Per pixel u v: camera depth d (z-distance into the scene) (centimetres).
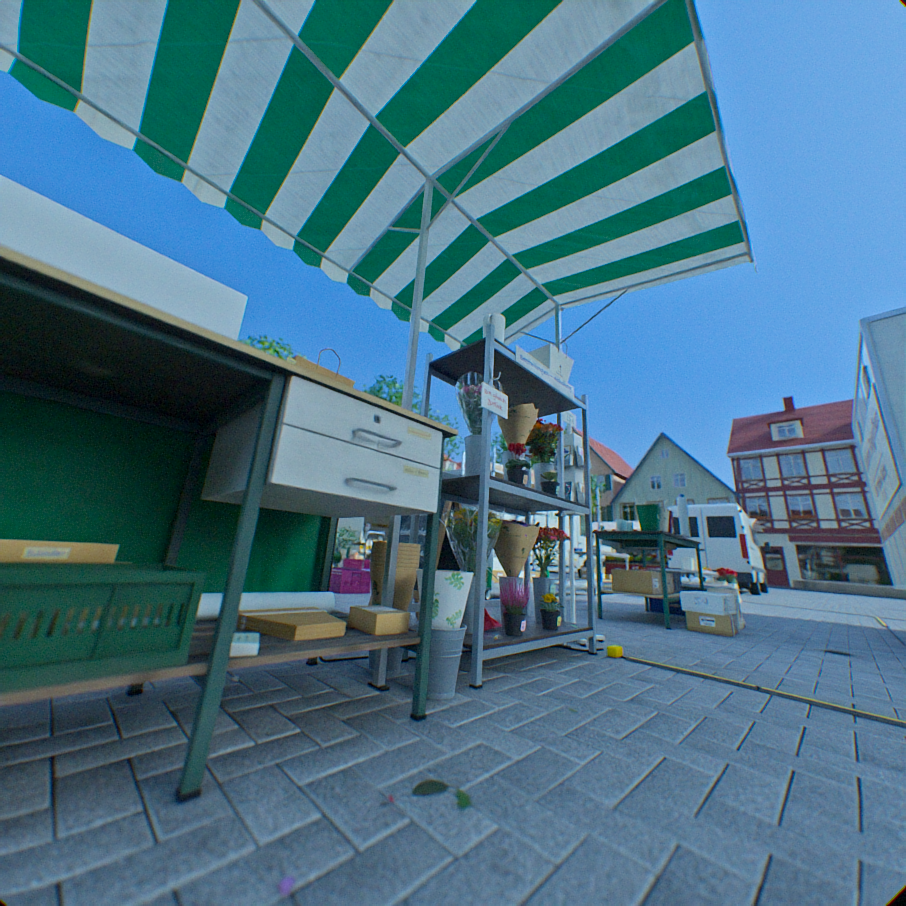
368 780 78.2
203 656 79.4
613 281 247.6
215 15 142.0
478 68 145.2
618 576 357.4
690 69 133.8
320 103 166.1
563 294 272.8
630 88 141.9
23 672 59.4
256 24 145.0
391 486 104.9
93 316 70.8
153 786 73.4
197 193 184.9
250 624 106.5
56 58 148.7
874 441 385.3
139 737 90.8
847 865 65.6
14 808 66.4
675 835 68.9
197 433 135.5
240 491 101.5
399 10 133.6
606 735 106.3
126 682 67.0
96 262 164.9
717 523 1087.4
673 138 155.3
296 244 218.4
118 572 68.3
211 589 137.2
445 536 269.4
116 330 79.1
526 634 171.4
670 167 166.6
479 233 227.6
